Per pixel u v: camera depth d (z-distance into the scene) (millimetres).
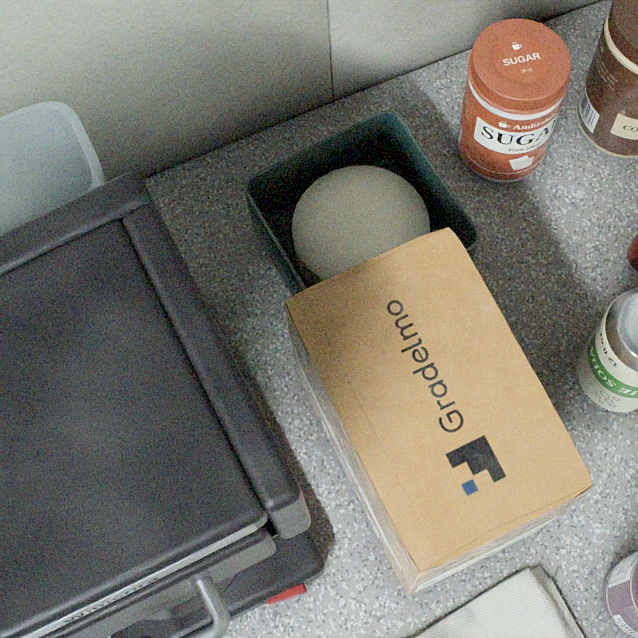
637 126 782
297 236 770
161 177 851
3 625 409
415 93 867
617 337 657
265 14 725
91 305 457
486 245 814
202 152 861
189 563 432
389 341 613
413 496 580
